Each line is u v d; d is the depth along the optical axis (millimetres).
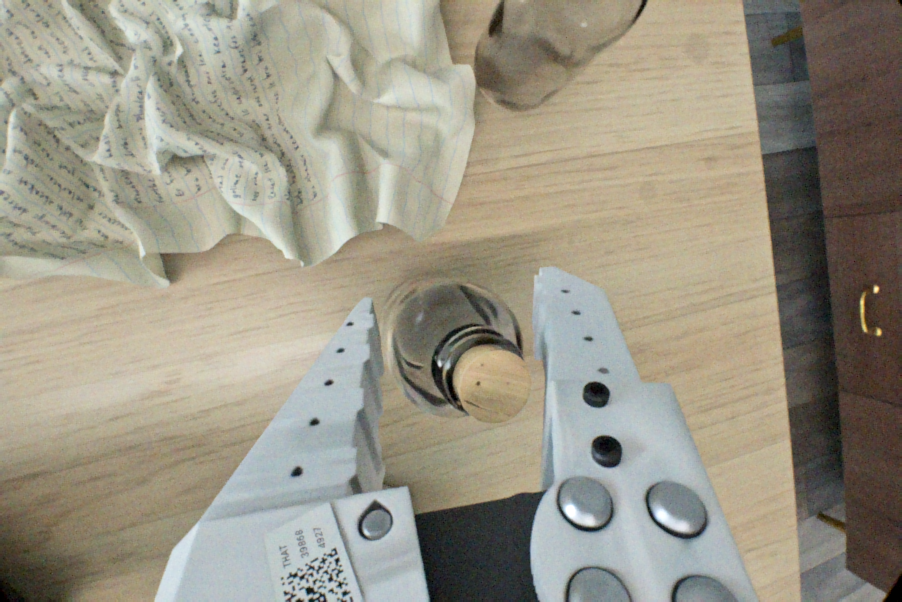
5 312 150
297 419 74
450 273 182
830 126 923
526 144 185
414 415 183
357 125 169
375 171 164
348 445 68
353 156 156
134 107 139
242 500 60
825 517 1195
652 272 203
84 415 157
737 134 208
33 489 155
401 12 156
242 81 146
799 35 1003
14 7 132
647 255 202
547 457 69
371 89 159
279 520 51
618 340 84
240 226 162
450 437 187
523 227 188
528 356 192
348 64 147
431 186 172
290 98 157
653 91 197
